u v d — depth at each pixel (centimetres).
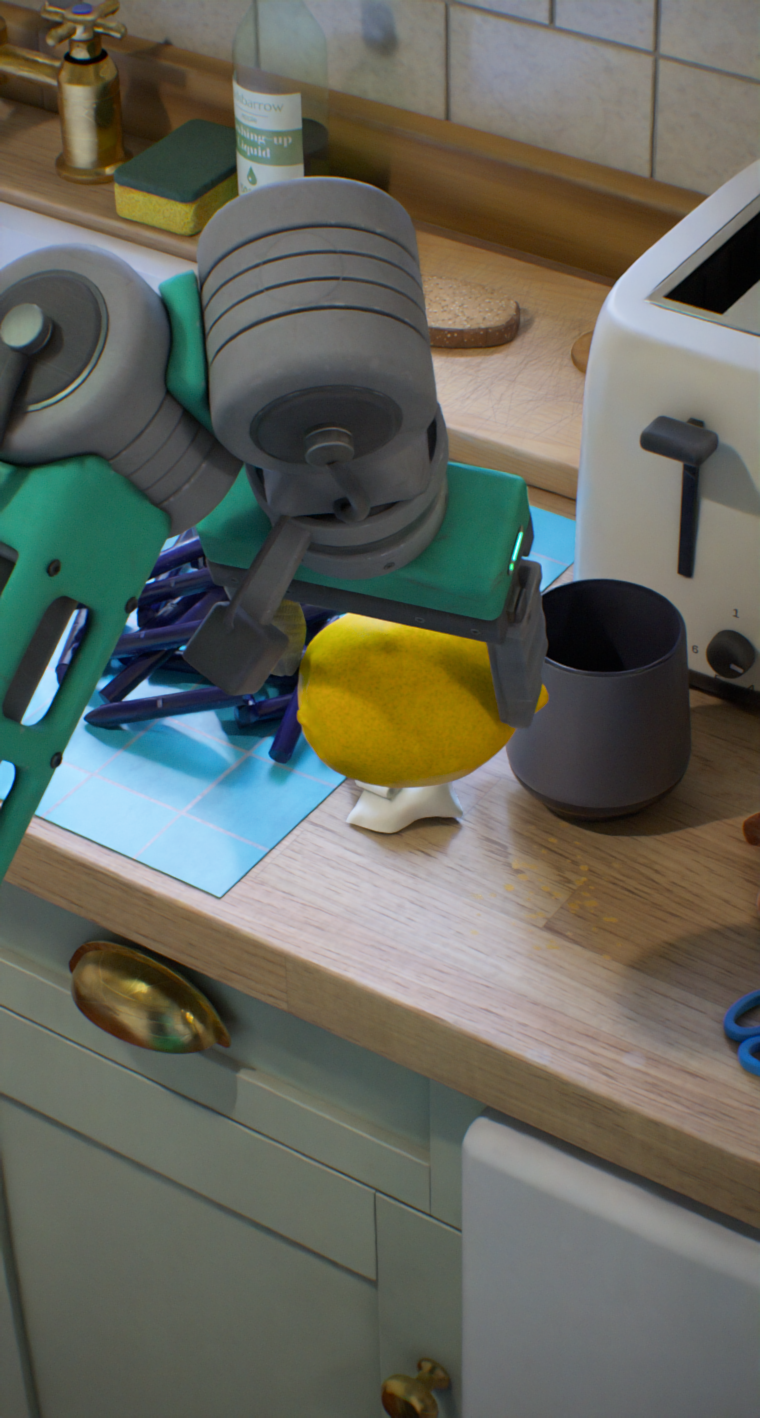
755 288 139.2
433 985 128.5
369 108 185.1
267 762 141.2
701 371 134.8
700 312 137.4
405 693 111.6
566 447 159.3
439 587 99.7
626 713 131.8
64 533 88.6
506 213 181.3
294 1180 147.3
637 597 136.5
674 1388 130.1
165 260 183.9
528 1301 133.0
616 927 131.2
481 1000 127.6
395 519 95.6
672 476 138.1
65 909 147.5
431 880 134.1
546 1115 125.7
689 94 171.8
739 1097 122.5
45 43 196.6
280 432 88.2
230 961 133.2
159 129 194.8
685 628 133.6
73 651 146.2
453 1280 143.8
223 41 191.1
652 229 175.3
